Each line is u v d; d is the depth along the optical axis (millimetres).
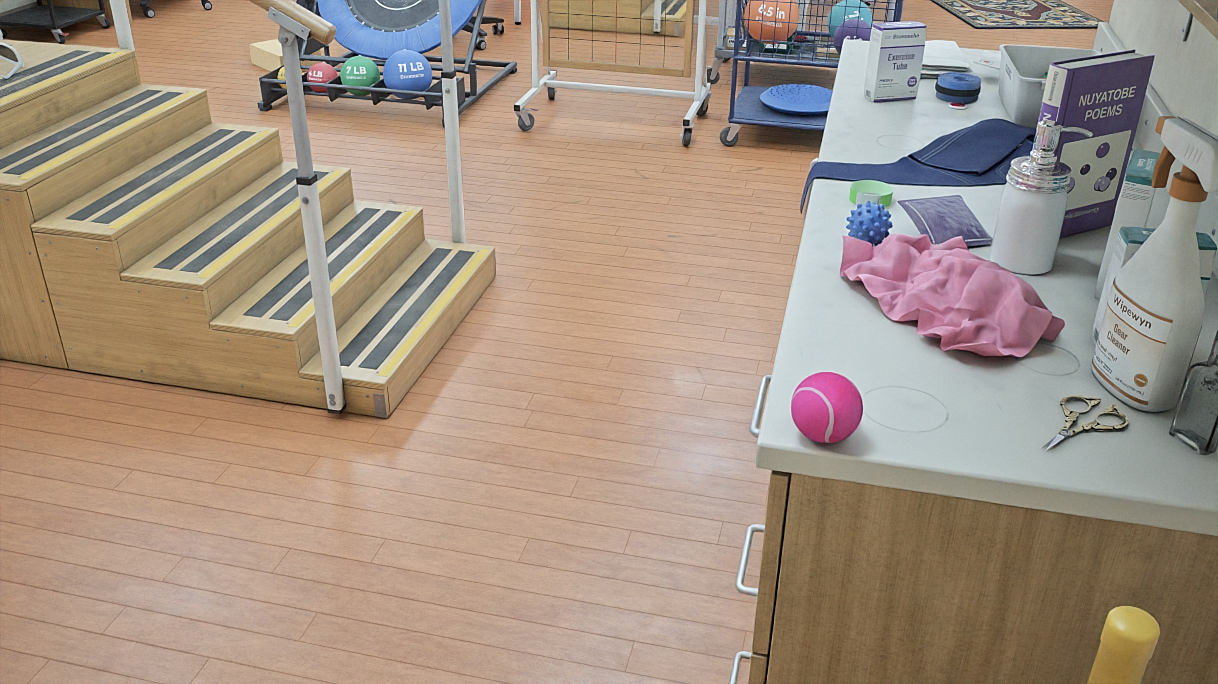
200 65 5249
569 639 1966
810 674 1149
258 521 2245
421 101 4507
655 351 2881
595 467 2426
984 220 1492
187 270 2579
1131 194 1214
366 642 1952
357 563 2137
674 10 4263
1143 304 1037
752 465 2439
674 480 2387
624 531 2233
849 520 1042
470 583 2091
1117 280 1079
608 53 4410
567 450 2481
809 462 1014
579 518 2268
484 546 2187
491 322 3010
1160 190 1601
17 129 2768
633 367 2807
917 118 1884
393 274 3035
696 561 2155
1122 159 1430
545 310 3076
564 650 1942
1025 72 1997
